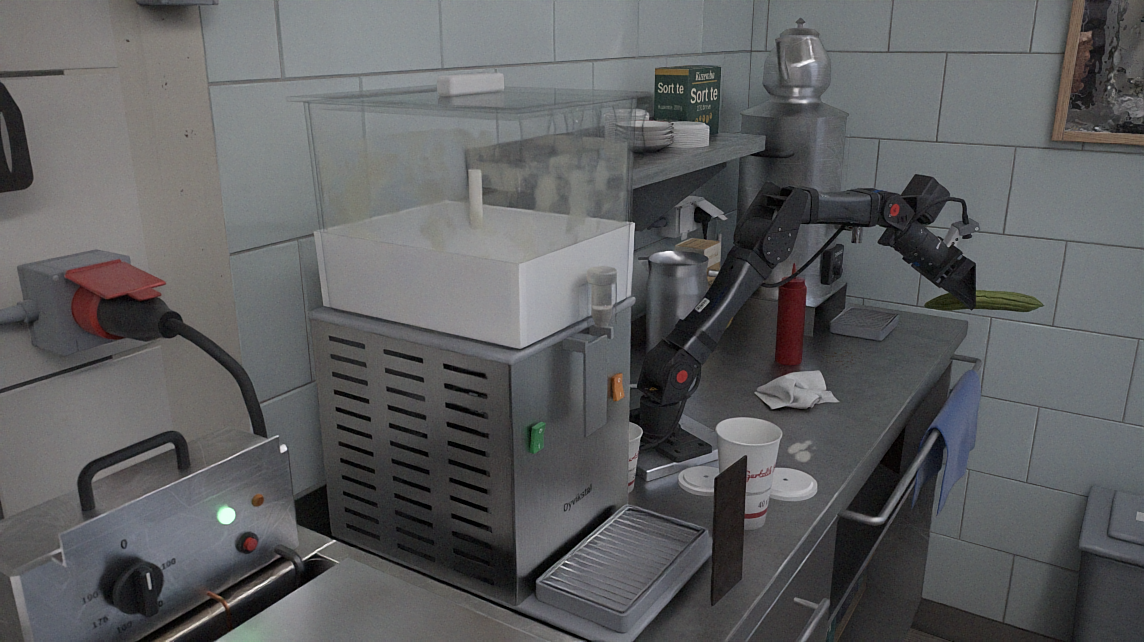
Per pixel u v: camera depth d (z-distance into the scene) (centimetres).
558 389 105.5
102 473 100.6
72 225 93.2
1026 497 222.1
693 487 135.7
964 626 239.4
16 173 83.0
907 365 185.7
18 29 85.9
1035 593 227.0
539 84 157.2
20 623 60.5
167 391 105.9
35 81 87.9
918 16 207.2
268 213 113.6
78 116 91.9
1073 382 209.5
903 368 184.1
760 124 198.2
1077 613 190.9
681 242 197.5
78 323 88.4
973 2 200.4
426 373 103.9
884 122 217.3
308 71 115.2
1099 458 210.7
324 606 72.5
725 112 224.1
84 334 90.0
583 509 115.5
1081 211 199.6
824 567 136.2
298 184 116.8
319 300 123.1
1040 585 225.8
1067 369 209.5
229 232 109.3
